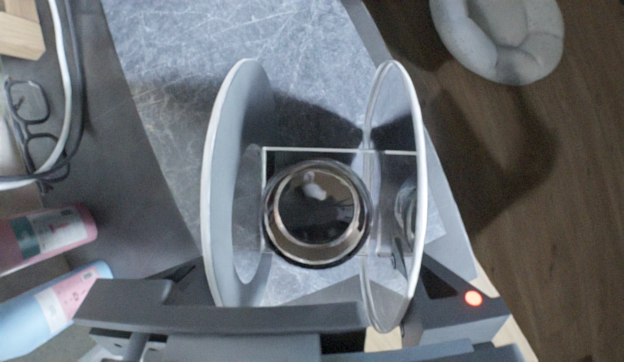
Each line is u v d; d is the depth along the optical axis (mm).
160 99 228
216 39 221
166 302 73
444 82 985
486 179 1001
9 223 160
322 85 218
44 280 236
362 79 215
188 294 86
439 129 1001
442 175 219
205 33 221
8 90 203
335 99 218
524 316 1031
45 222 190
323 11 213
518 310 1031
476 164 1000
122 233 244
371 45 215
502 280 1027
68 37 233
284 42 217
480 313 81
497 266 1024
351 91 217
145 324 66
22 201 245
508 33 809
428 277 103
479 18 814
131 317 68
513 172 990
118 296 74
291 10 215
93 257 250
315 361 58
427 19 969
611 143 940
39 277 232
